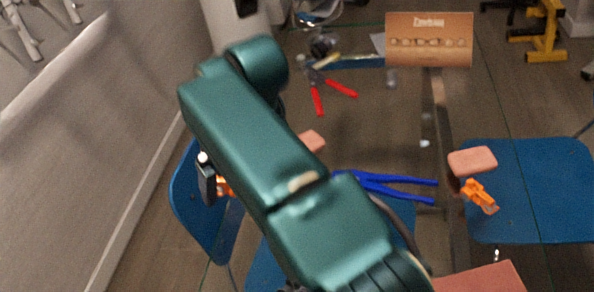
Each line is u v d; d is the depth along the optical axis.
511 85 2.257
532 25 2.697
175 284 1.655
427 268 0.249
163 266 1.731
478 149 0.880
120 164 1.857
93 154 1.679
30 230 1.335
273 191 0.248
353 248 0.235
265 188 0.249
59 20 1.379
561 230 1.046
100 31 1.734
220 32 2.340
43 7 1.305
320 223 0.238
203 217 0.935
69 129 1.547
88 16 1.527
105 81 1.768
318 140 0.988
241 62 0.325
